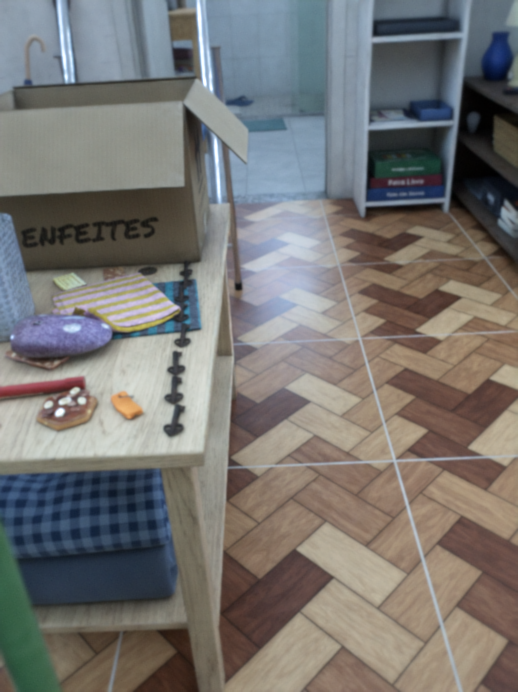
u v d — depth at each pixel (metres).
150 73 3.062
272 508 1.393
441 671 1.053
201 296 1.087
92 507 0.948
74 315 0.950
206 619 0.926
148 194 1.145
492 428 1.589
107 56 2.878
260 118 5.067
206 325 0.996
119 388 0.856
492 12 2.788
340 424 1.636
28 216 1.166
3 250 1.087
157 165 1.040
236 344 2.016
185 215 1.165
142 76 3.013
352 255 2.585
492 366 1.830
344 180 3.176
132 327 0.977
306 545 1.299
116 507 0.947
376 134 3.051
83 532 0.942
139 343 0.959
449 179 2.876
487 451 1.516
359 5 2.736
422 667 1.061
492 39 2.699
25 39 2.841
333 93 2.951
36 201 1.151
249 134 4.607
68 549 0.952
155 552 0.994
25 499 0.956
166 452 0.736
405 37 2.573
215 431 1.403
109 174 1.040
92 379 0.879
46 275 1.201
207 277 1.154
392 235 2.751
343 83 2.928
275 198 3.283
